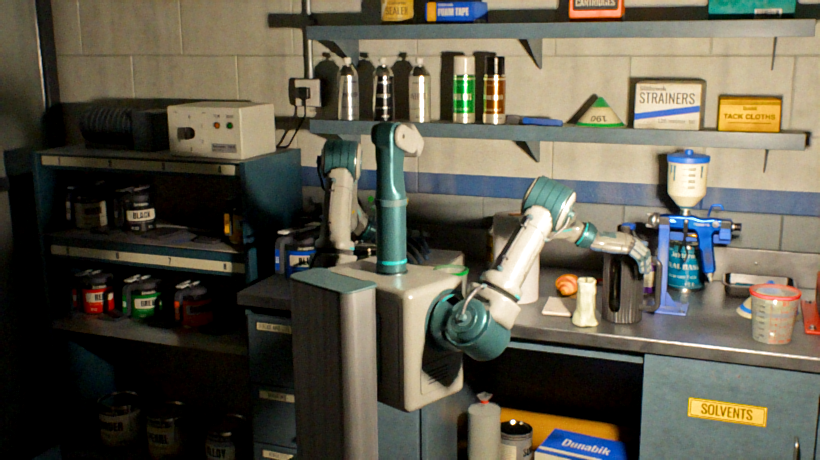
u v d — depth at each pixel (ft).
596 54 8.421
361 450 5.408
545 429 8.898
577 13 7.900
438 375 5.620
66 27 10.630
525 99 8.753
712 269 7.287
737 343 6.673
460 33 8.110
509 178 8.981
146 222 9.801
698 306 7.579
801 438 6.554
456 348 5.482
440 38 8.190
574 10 7.903
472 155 9.075
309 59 9.439
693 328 7.020
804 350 6.514
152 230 9.835
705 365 6.705
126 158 9.316
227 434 9.723
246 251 8.921
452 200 9.258
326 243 6.246
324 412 5.440
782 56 7.830
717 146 7.490
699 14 8.007
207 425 9.888
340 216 6.315
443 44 8.949
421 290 5.414
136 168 9.293
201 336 9.498
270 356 8.165
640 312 7.180
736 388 6.655
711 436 6.800
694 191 7.130
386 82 8.712
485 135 8.221
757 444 6.683
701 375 6.732
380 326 5.507
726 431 6.749
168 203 10.541
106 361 11.013
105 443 10.553
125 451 10.458
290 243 8.356
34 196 10.699
